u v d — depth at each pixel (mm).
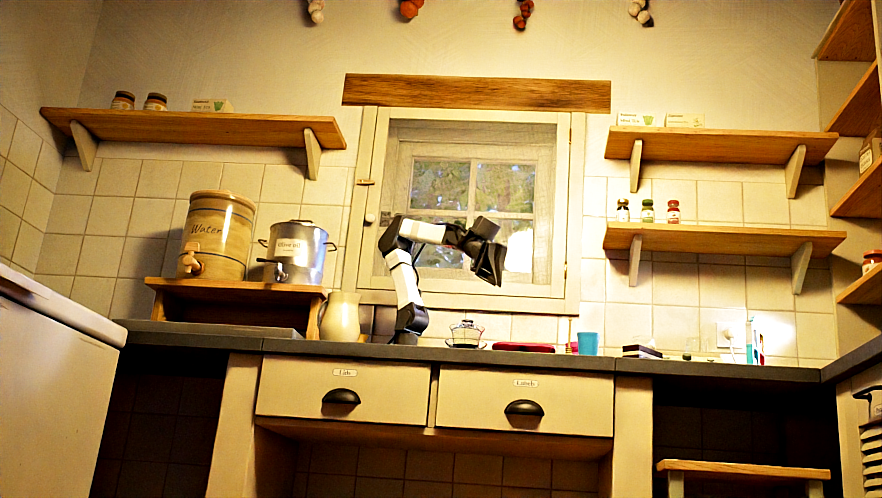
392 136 2963
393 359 2190
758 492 2492
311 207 2898
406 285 2419
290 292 2517
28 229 2838
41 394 1823
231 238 2633
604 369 2136
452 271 2950
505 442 2177
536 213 3002
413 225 2473
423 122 3093
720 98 2940
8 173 2719
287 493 2511
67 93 3039
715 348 2643
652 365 2132
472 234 2353
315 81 3070
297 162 2964
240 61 3120
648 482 2066
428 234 2428
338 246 2845
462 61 3058
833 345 2623
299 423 2175
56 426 1887
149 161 3000
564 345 2680
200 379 2719
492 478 2555
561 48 3049
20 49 2757
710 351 2641
